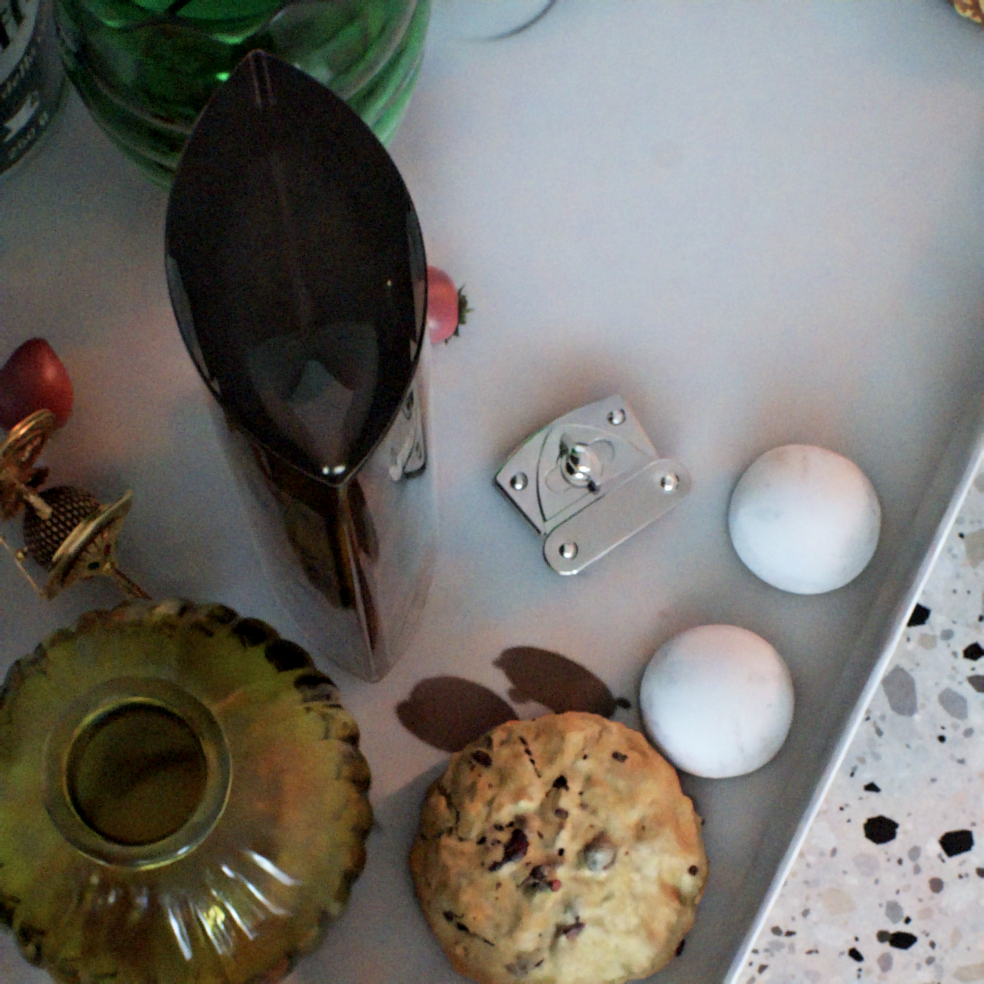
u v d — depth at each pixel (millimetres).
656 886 664
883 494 701
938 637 1563
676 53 726
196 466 701
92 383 706
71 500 666
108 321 709
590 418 698
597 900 661
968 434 703
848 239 716
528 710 689
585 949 661
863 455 704
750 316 711
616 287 712
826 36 728
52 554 665
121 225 715
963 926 1529
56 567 661
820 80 725
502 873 661
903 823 1541
